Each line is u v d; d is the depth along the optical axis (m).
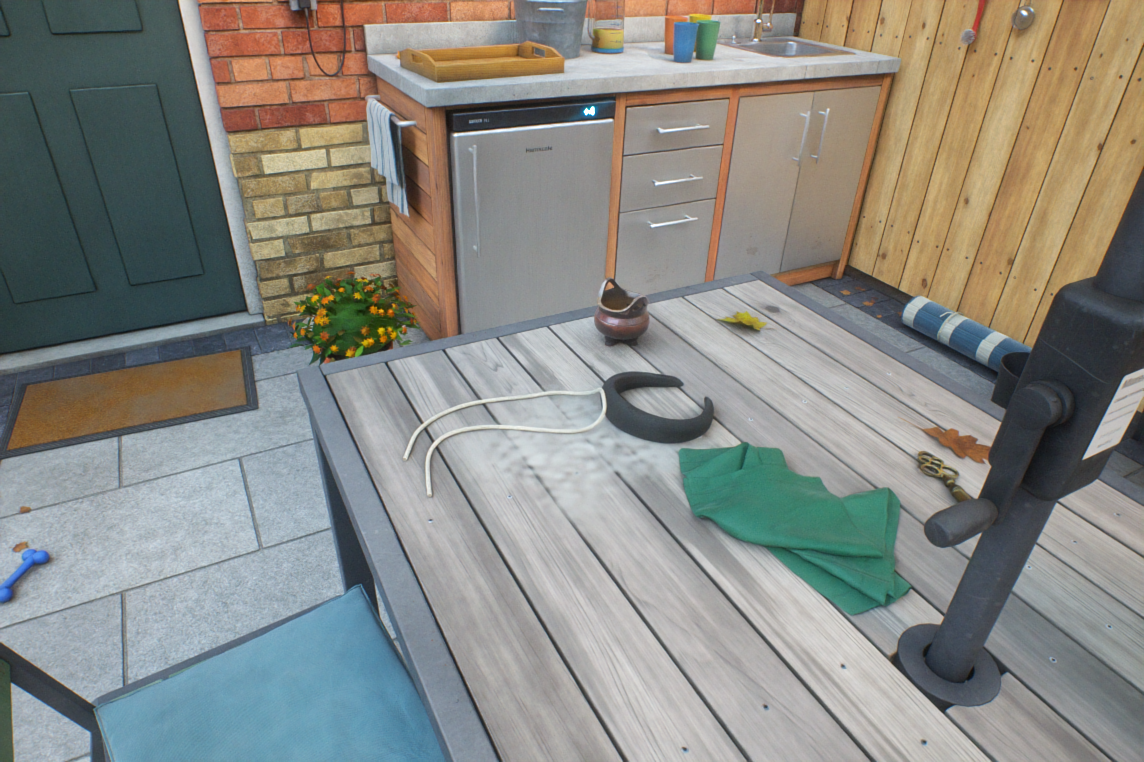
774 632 0.717
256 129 2.409
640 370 1.125
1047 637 0.721
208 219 2.550
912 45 2.760
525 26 2.415
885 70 2.745
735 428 1.005
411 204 2.463
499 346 1.174
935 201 2.828
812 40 3.099
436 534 0.815
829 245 3.118
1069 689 0.671
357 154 2.595
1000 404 2.308
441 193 2.186
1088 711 0.653
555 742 0.614
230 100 2.326
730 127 2.571
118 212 2.403
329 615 1.013
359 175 2.634
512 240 2.337
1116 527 0.859
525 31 2.425
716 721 0.635
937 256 2.876
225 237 2.605
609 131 2.310
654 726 0.629
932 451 0.974
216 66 2.263
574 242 2.453
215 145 2.421
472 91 2.051
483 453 0.941
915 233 2.939
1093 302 0.475
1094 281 0.491
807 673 0.679
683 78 2.351
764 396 1.074
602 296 1.173
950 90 2.668
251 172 2.460
